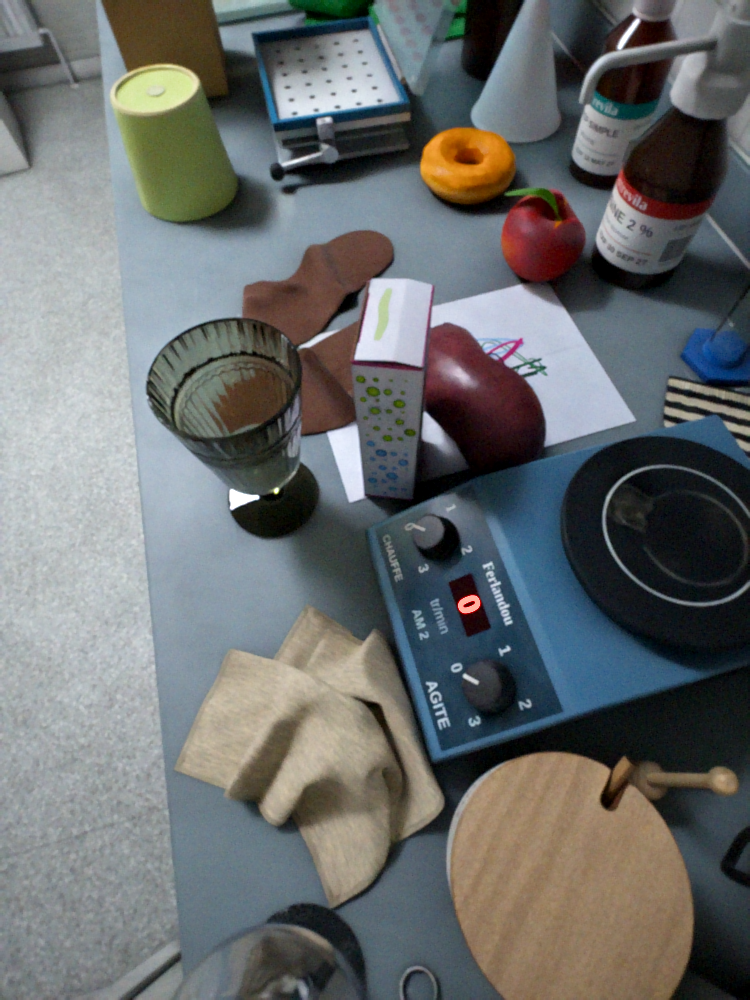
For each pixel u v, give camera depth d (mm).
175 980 760
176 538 432
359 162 646
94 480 1497
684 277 549
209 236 592
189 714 372
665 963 236
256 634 396
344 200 615
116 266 1880
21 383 1656
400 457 383
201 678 383
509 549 345
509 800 265
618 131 560
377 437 365
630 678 308
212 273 566
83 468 1515
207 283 560
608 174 598
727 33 380
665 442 358
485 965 237
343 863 330
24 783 1164
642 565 321
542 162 639
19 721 1220
